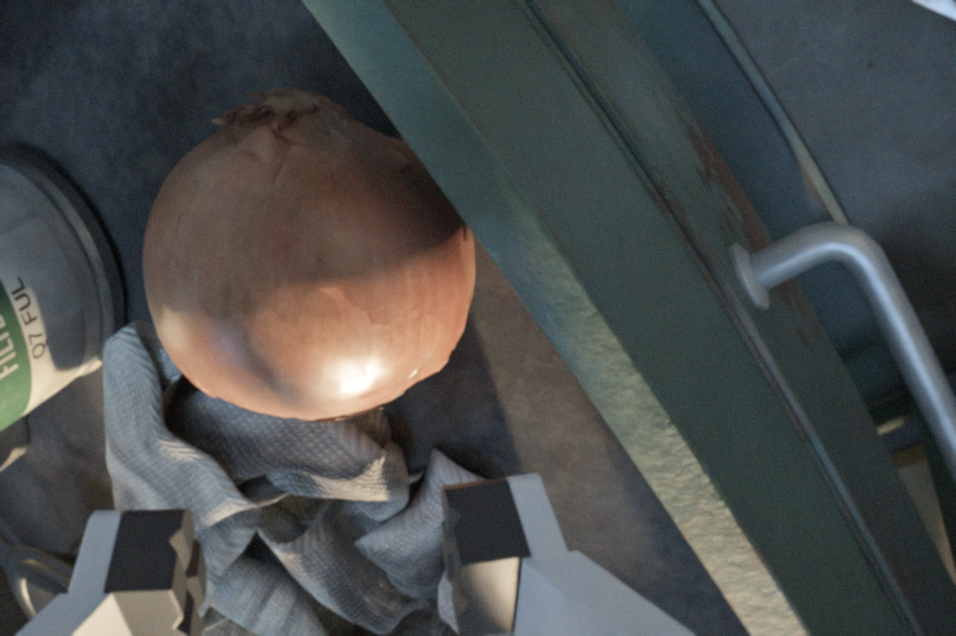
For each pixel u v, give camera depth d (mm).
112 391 218
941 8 617
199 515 207
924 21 734
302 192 137
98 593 88
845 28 779
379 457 197
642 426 126
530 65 156
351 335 138
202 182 143
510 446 214
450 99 120
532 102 145
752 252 236
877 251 188
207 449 211
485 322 201
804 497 161
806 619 129
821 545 156
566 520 216
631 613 81
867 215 845
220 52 205
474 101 125
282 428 203
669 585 208
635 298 135
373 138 153
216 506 203
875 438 272
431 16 130
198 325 140
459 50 131
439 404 219
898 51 760
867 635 155
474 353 207
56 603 86
